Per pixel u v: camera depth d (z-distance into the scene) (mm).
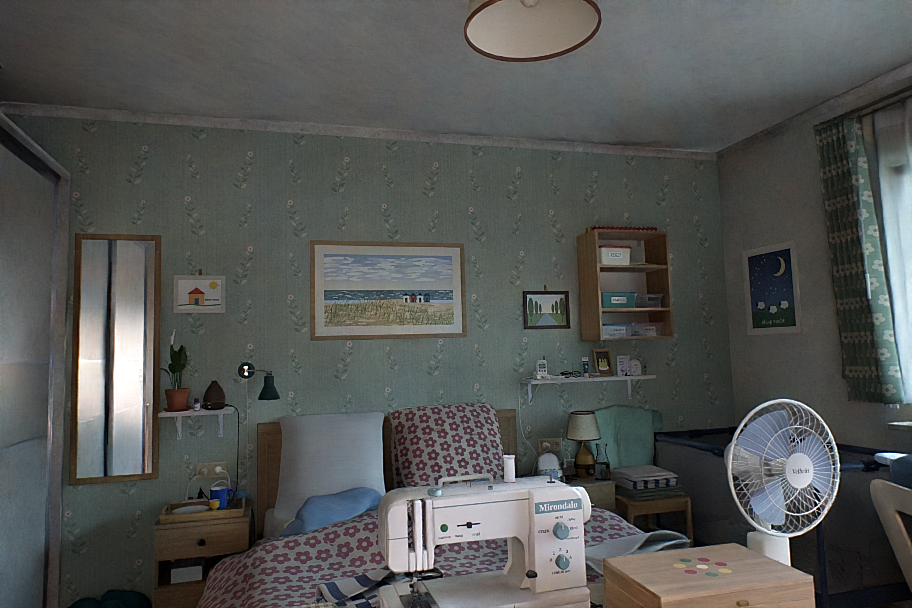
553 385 3766
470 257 3697
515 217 3801
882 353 2938
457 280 3652
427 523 1143
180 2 2255
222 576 2137
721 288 4161
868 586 2739
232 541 2849
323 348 3416
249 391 3291
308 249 3443
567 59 2787
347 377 3436
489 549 2212
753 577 1079
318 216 3475
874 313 2957
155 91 2998
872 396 3005
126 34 2466
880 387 2972
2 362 2474
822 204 3432
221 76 2858
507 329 3719
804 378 3553
